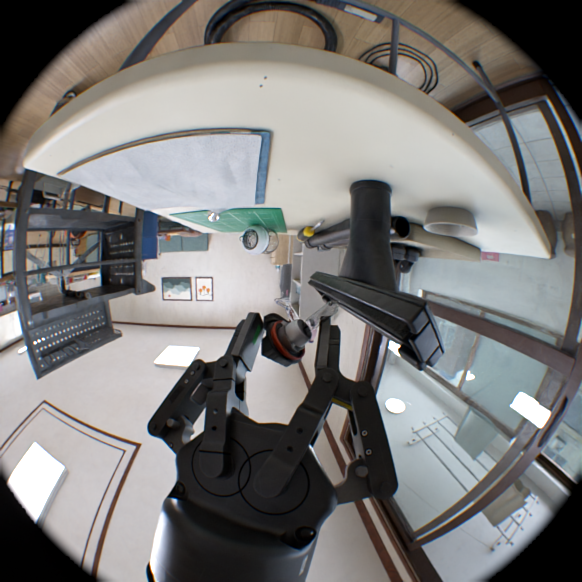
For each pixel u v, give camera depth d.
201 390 0.114
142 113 0.051
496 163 0.070
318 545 0.538
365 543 0.500
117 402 1.466
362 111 0.067
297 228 0.509
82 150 0.051
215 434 0.072
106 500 0.399
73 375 1.488
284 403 2.067
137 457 0.945
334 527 0.671
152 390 1.882
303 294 1.596
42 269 0.254
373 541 0.497
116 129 0.053
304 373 2.680
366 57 0.245
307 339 0.118
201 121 0.076
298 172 0.162
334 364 0.102
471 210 0.152
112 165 0.085
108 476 0.610
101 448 0.819
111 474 0.646
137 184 0.136
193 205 0.248
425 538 0.267
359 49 0.217
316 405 0.083
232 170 0.147
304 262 1.541
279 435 0.075
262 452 0.070
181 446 0.076
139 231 0.736
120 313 3.725
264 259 4.127
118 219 0.603
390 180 0.149
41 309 0.284
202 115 0.070
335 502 0.051
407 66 0.225
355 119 0.075
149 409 1.564
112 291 0.663
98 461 0.677
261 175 0.165
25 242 0.160
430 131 0.065
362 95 0.055
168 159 0.107
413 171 0.120
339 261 1.607
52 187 0.462
